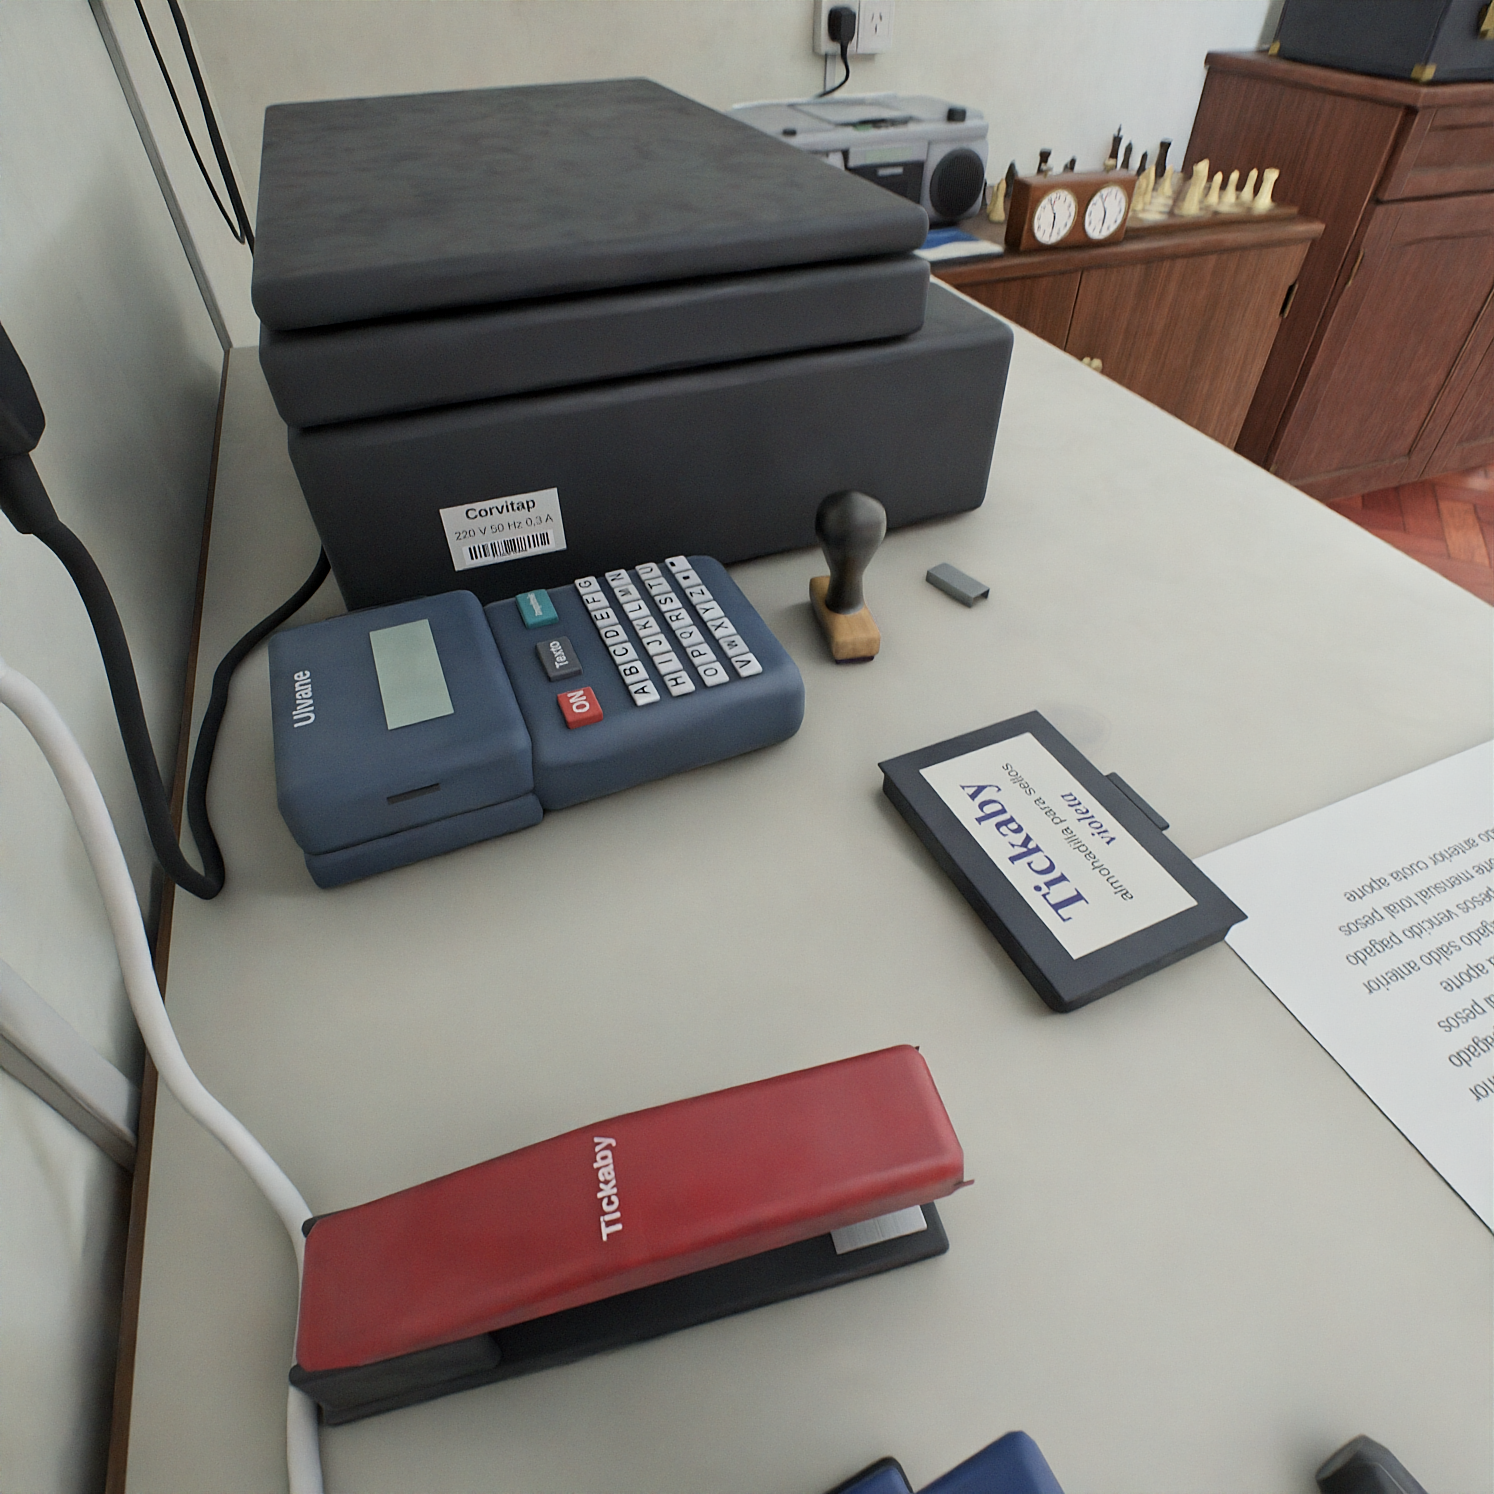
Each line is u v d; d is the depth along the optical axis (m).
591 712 0.317
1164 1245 0.231
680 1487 0.196
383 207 0.380
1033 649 0.412
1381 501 2.002
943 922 0.304
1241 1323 0.218
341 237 0.347
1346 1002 0.280
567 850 0.328
